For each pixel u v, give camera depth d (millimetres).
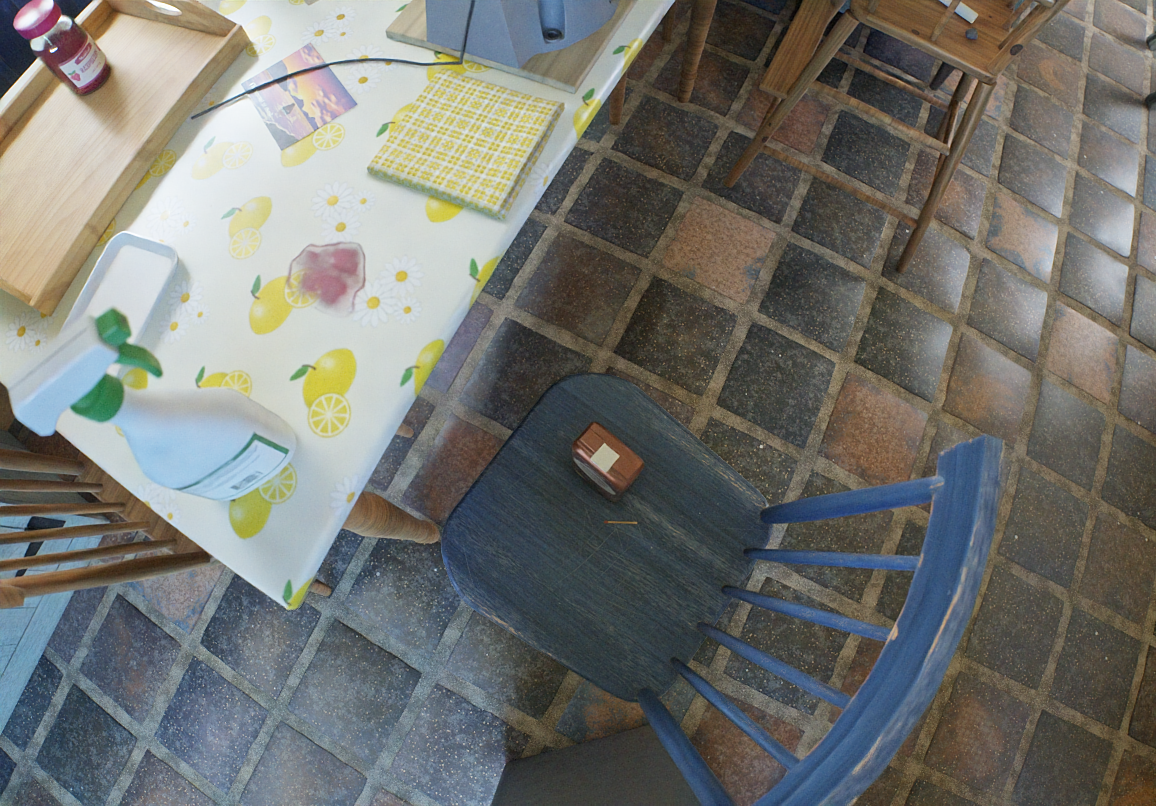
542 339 1387
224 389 442
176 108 635
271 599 1227
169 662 1182
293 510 528
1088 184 1532
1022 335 1391
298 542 520
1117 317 1409
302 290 588
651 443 860
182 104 640
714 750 1143
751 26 1672
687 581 808
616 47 675
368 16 699
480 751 1145
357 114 650
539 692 1179
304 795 1112
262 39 693
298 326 577
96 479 845
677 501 838
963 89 1306
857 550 1252
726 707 576
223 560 515
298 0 713
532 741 1153
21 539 589
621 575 811
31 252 602
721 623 1215
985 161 1544
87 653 1182
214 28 678
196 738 1138
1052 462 1299
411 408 1344
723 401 1345
